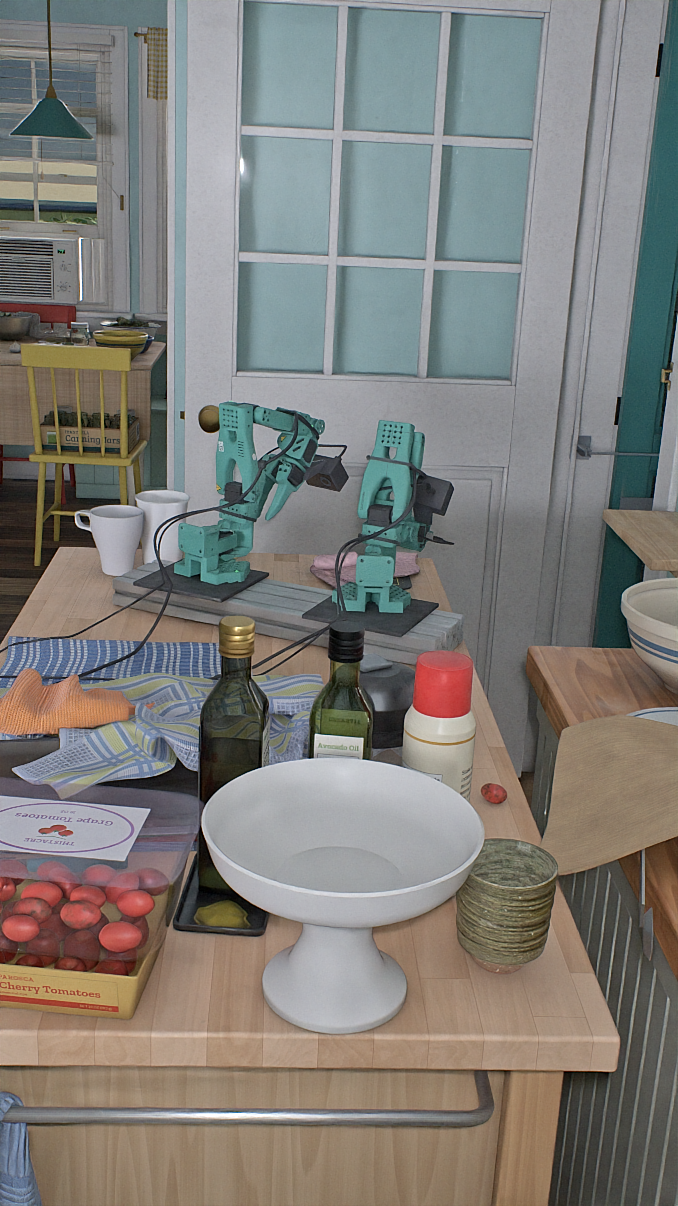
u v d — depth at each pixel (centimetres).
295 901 86.5
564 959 105.6
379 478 177.9
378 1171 110.6
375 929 108.5
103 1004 94.8
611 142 291.6
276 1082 107.2
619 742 134.3
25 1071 105.8
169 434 313.8
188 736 130.3
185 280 302.5
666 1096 114.2
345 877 97.4
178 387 310.6
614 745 134.1
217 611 179.6
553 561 323.7
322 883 96.4
